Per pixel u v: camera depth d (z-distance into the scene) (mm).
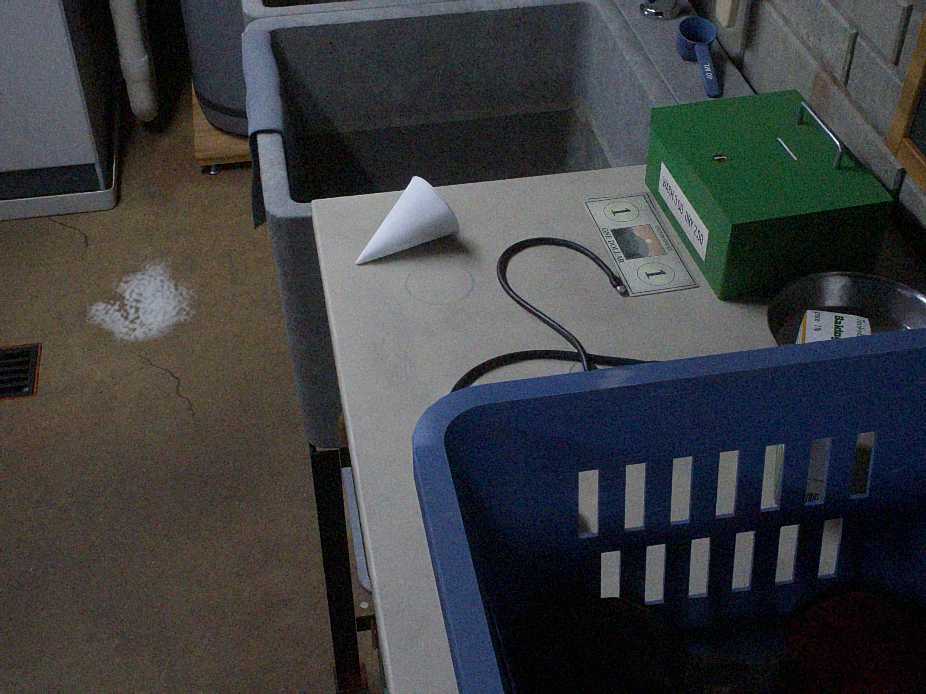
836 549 906
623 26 1616
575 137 1800
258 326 2509
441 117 1749
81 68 2684
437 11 1656
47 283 2618
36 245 2720
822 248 1110
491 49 1700
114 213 2811
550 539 788
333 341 1088
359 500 946
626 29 1610
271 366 2418
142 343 2471
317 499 1593
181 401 2344
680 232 1190
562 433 751
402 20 1651
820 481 910
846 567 845
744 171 1129
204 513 2133
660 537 803
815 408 776
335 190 1789
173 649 1924
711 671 798
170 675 1889
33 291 2598
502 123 1772
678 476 961
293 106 1697
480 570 711
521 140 1795
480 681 588
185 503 2151
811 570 840
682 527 803
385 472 965
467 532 674
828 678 805
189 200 2849
